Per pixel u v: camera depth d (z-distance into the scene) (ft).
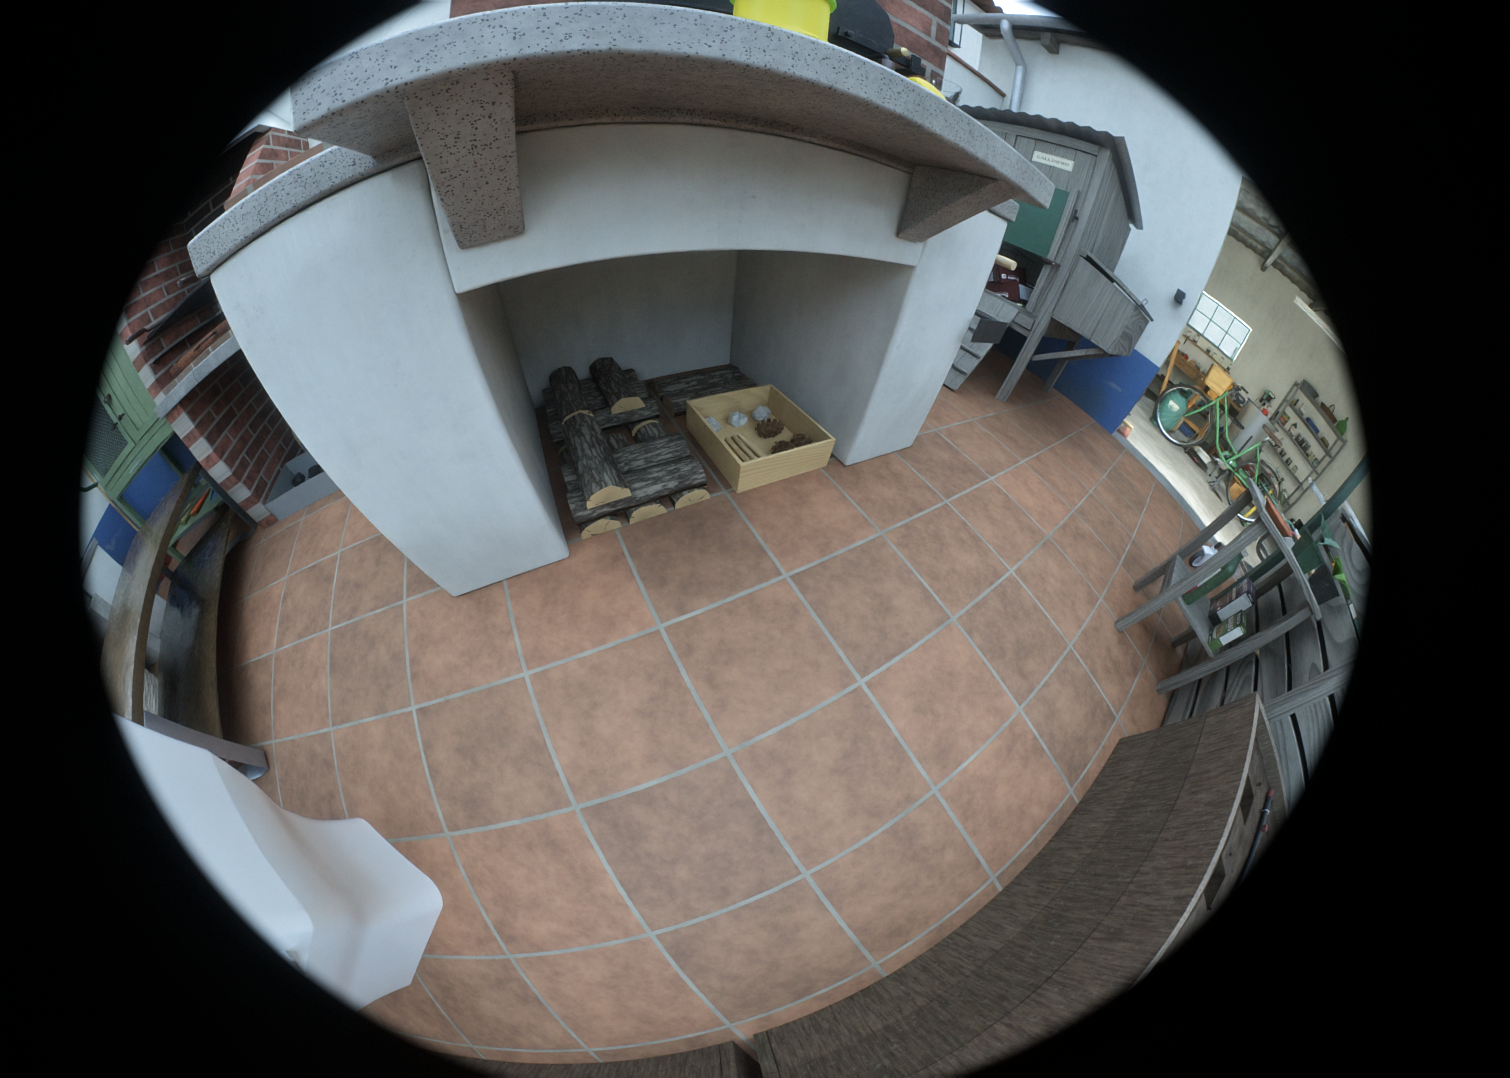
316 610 2.060
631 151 0.834
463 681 1.982
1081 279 2.752
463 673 2.017
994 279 4.018
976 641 2.363
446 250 0.844
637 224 1.123
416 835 1.201
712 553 2.789
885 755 1.862
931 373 2.854
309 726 1.416
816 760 1.858
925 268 1.844
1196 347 6.787
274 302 0.507
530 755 1.748
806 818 1.619
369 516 1.489
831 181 1.188
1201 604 1.655
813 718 2.033
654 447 3.052
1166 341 3.104
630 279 3.227
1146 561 2.937
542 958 0.818
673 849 1.472
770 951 1.011
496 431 1.604
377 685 1.814
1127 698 1.878
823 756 1.874
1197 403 7.958
